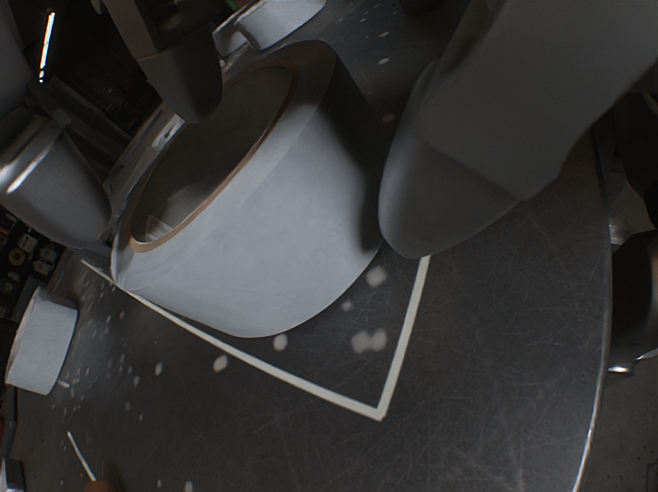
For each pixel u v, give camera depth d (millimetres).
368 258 90
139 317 166
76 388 182
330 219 75
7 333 3189
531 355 57
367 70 158
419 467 57
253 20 285
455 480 52
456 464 54
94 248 225
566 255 61
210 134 135
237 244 65
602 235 57
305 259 76
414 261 86
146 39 65
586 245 59
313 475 69
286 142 63
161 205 124
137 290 73
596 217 60
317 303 89
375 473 62
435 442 59
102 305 218
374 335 81
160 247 75
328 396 77
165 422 109
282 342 97
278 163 60
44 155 50
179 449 98
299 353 92
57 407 193
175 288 70
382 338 79
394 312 81
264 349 100
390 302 84
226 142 141
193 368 116
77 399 173
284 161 61
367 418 70
